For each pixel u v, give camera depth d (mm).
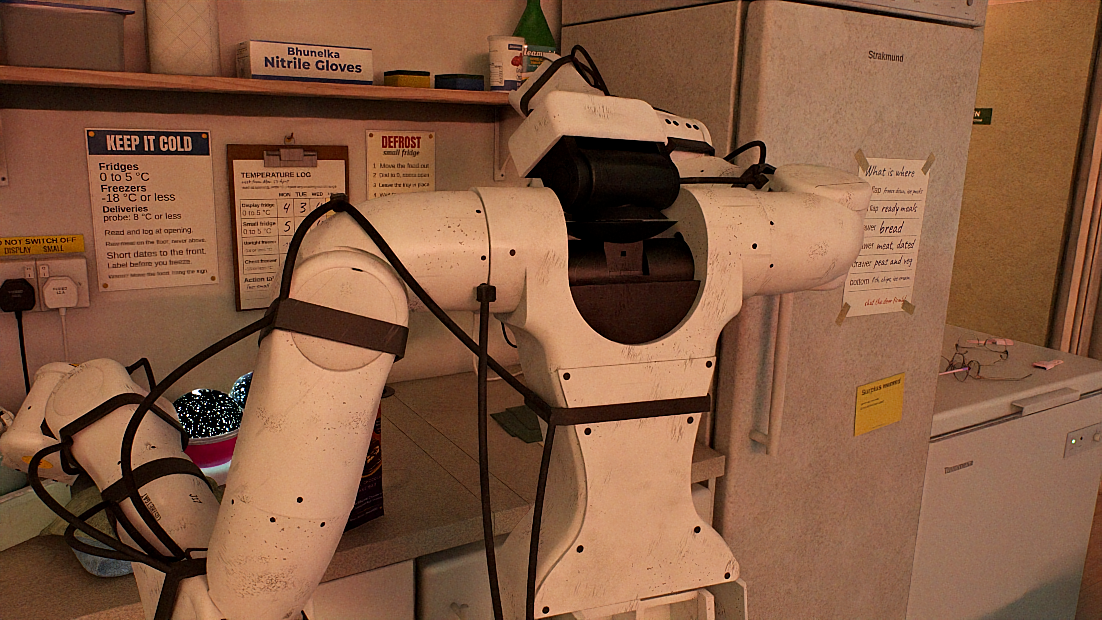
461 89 1569
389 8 1625
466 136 1766
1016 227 3530
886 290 1587
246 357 1611
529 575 630
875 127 1477
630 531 672
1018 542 2158
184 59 1313
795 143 1377
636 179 672
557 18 1827
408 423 1545
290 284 553
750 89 1335
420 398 1686
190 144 1480
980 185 3646
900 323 1633
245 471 569
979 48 1594
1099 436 2254
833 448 1597
